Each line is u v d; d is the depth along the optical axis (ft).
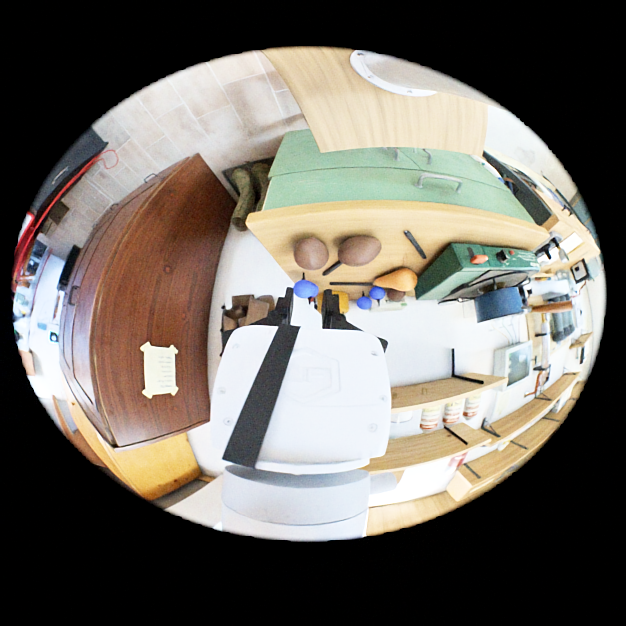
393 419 1.351
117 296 1.178
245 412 0.204
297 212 0.812
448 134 0.381
